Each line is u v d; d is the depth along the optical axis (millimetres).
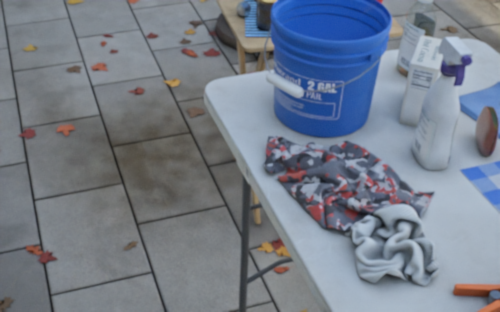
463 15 3589
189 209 2353
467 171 1375
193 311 2009
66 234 2240
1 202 2349
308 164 1331
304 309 2027
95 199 2378
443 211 1280
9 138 2635
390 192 1286
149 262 2183
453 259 1184
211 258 2178
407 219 1187
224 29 3258
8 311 1984
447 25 3493
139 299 2038
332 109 1402
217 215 2334
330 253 1187
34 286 2062
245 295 1906
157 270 2130
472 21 3538
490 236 1231
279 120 1496
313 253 1186
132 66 3078
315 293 1145
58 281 2081
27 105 2814
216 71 3067
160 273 2121
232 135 1448
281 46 1376
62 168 2504
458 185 1341
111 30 3338
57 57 3122
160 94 2906
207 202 2384
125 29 3350
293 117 1445
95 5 3546
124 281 2091
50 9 3497
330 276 1146
